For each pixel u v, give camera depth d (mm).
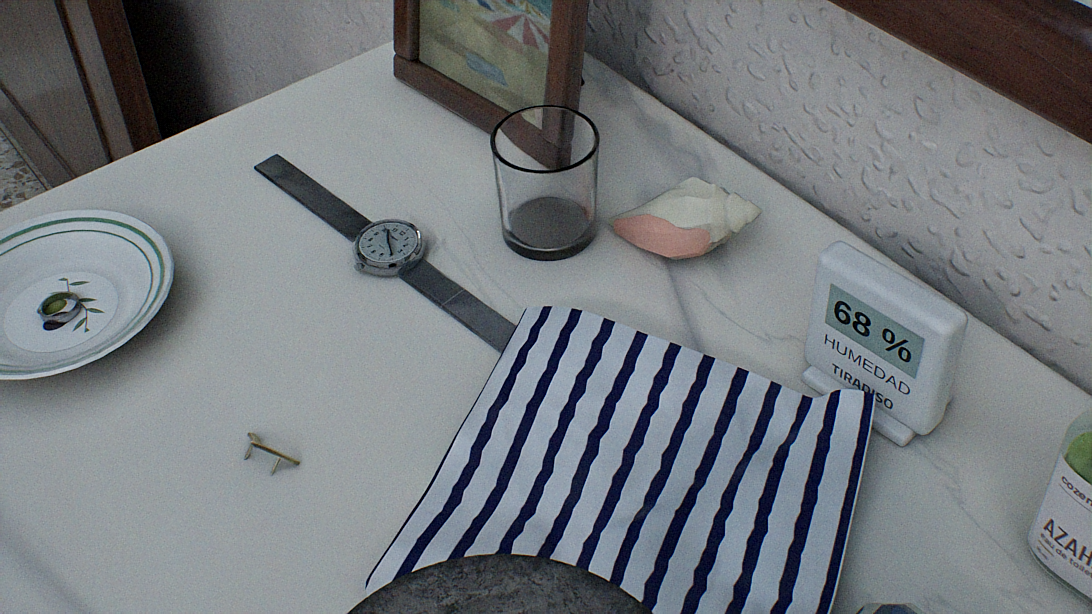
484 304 676
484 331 662
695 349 651
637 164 764
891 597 542
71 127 1767
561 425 597
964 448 599
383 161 774
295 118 809
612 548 557
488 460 596
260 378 647
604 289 686
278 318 678
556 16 704
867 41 664
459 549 555
